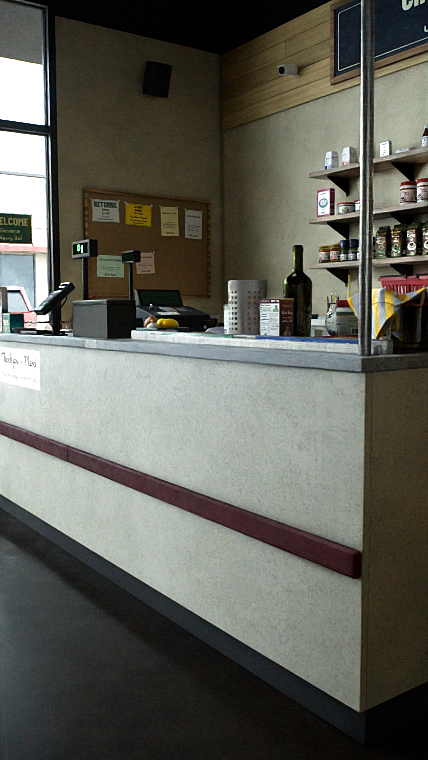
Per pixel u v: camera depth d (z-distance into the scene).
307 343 1.700
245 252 5.384
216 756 1.544
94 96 4.906
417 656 1.626
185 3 5.258
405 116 4.095
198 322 4.168
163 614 2.275
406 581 1.582
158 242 5.266
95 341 2.437
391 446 1.519
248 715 1.703
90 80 4.880
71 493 2.710
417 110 4.024
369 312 1.503
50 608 2.330
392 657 1.575
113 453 2.403
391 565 1.549
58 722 1.676
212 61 5.430
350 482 1.511
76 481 2.666
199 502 1.950
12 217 4.699
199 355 1.926
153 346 2.121
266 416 1.728
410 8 3.972
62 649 2.044
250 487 1.796
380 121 4.247
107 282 5.056
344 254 4.287
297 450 1.643
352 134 4.436
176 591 2.122
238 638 1.877
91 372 2.504
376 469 1.498
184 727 1.654
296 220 4.902
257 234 5.255
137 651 2.031
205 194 5.484
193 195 5.423
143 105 5.125
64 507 2.774
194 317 4.182
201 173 5.449
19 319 3.280
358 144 4.401
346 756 1.539
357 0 4.285
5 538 3.055
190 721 1.679
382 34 4.147
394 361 1.505
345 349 1.600
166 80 5.003
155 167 5.219
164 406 2.114
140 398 2.229
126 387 2.300
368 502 1.492
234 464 1.846
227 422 1.860
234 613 1.885
